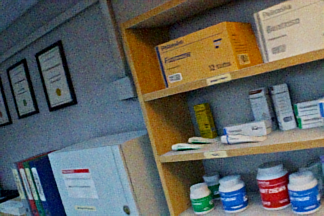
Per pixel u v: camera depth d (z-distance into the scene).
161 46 1.053
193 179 1.239
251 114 1.125
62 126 1.840
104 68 1.534
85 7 1.495
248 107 1.127
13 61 2.047
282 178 0.960
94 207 1.325
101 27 1.493
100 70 1.554
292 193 0.898
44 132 1.974
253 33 1.032
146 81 1.144
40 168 1.611
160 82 1.193
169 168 1.159
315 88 0.974
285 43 0.825
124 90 1.433
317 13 0.751
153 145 1.134
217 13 1.124
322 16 0.745
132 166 1.188
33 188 1.661
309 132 0.878
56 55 1.730
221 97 1.184
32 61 1.904
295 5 0.784
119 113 1.533
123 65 1.425
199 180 1.263
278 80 1.043
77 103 1.710
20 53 1.974
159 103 1.173
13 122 2.207
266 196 0.978
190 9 1.064
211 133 1.190
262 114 1.049
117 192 1.214
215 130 1.208
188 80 1.019
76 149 1.342
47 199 1.608
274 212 0.959
